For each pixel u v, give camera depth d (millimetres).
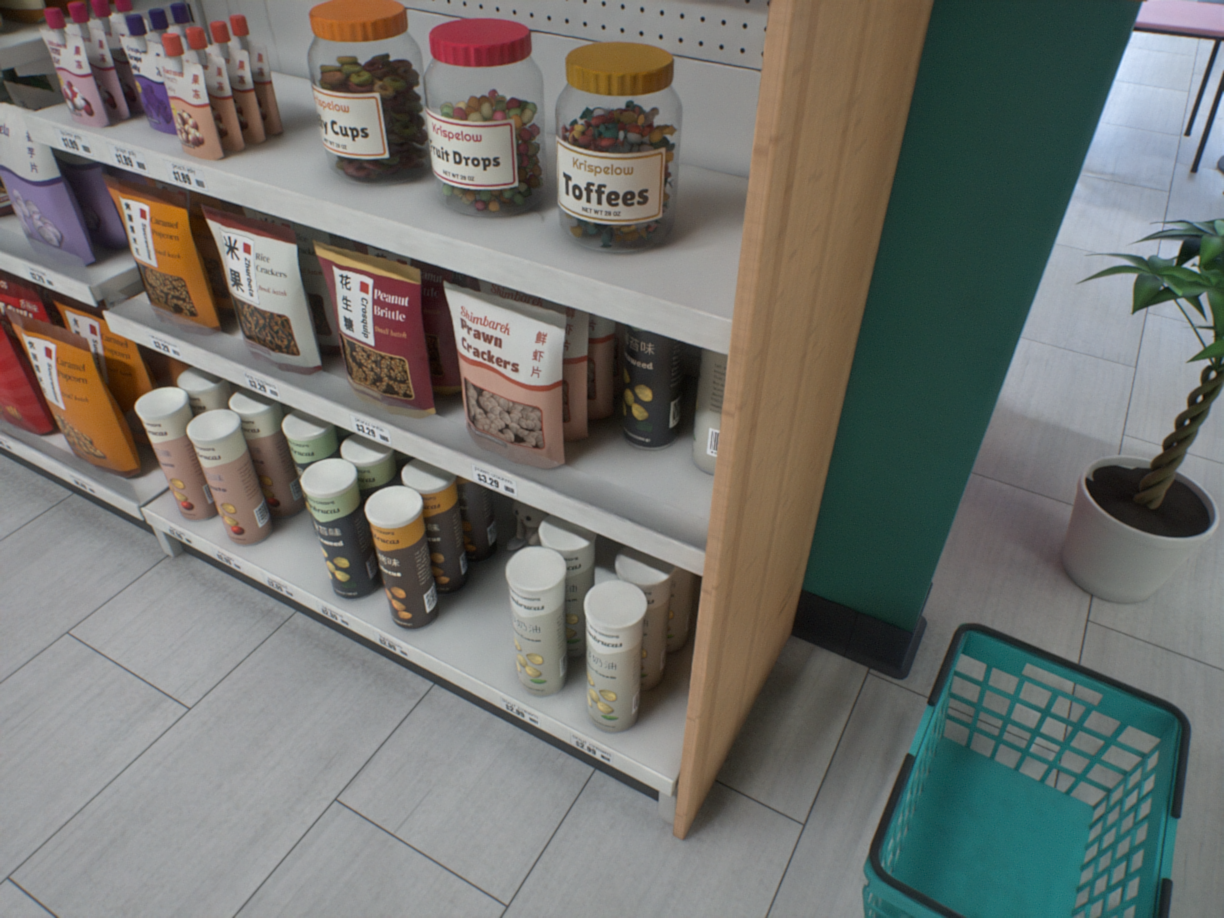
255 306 1182
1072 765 1344
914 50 886
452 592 1401
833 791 1307
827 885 1201
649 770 1172
